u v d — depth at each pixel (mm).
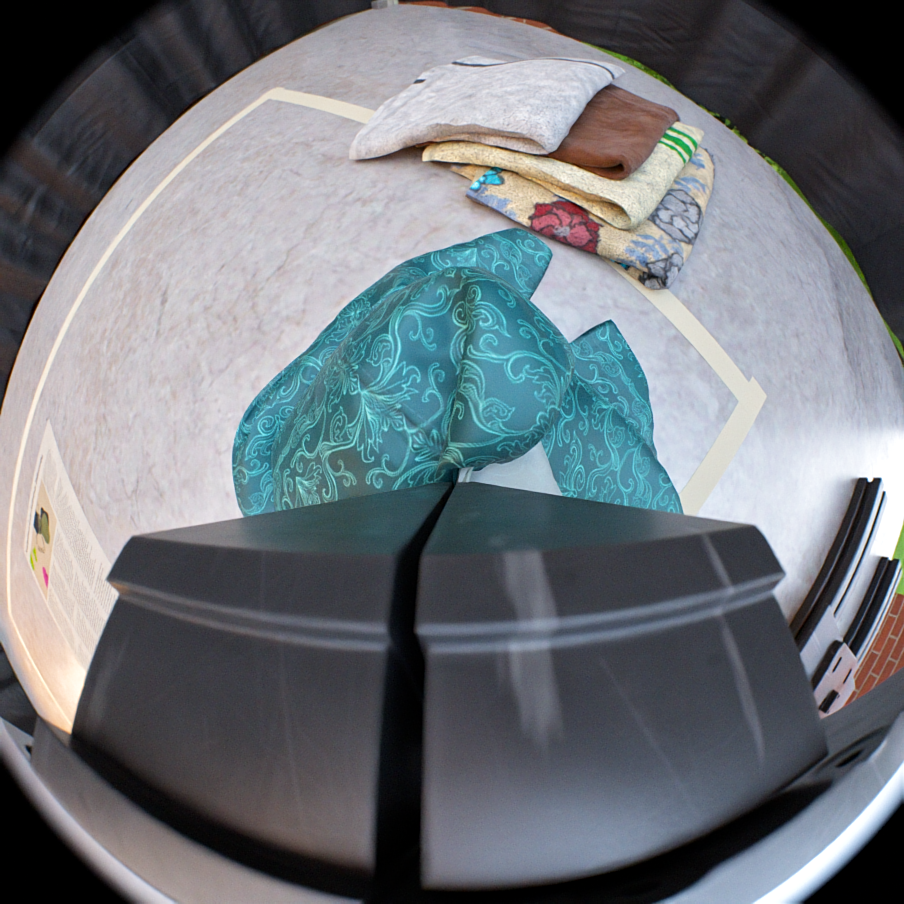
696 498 172
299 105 180
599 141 136
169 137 183
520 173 155
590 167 142
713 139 177
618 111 140
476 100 132
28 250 119
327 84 181
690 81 154
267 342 176
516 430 97
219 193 179
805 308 174
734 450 172
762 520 172
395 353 108
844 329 173
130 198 182
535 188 161
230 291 177
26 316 177
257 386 175
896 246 97
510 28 182
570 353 108
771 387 173
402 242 176
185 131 183
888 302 150
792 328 173
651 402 174
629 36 144
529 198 162
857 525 151
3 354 154
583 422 144
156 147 183
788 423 172
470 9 314
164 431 176
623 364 165
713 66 114
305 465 131
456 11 184
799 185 171
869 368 172
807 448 172
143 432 176
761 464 172
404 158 177
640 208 138
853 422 172
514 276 169
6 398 181
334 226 177
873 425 171
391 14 185
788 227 175
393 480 116
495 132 132
